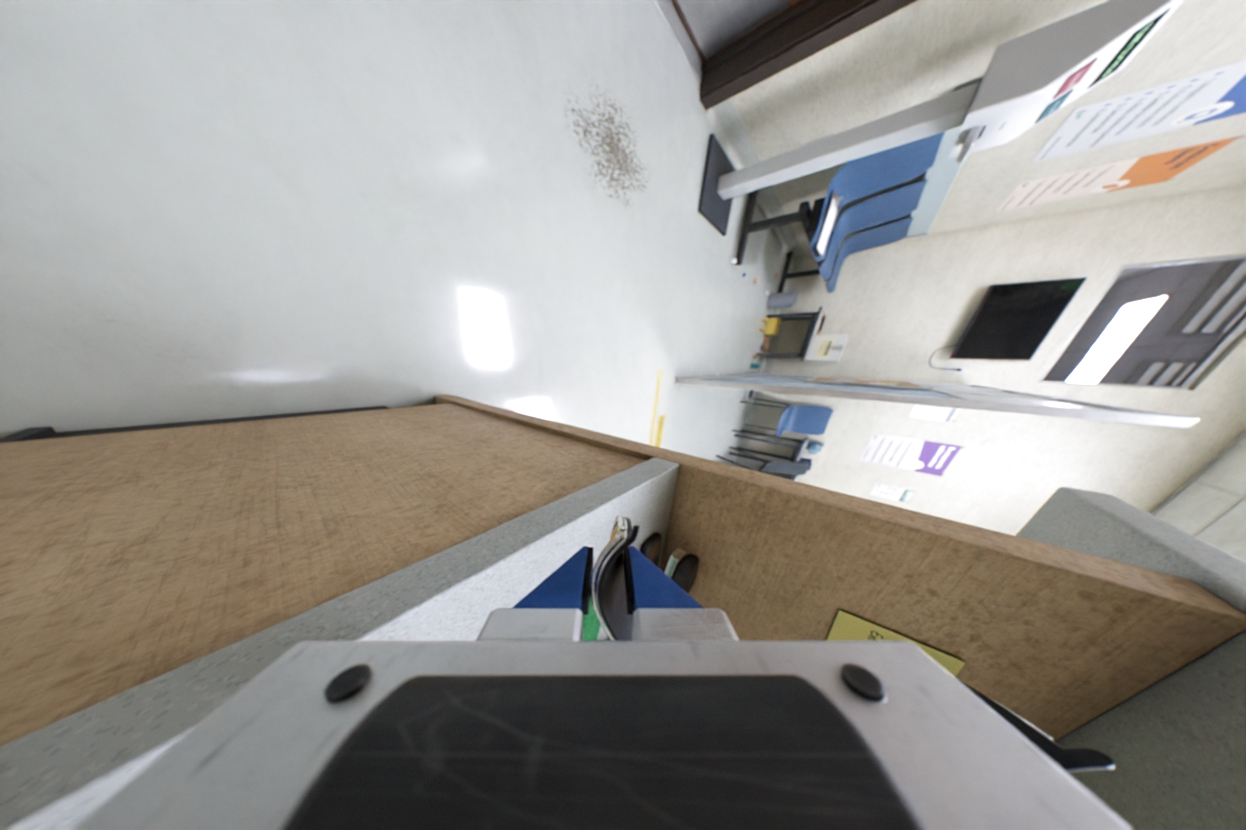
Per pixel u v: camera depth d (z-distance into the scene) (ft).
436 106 1.926
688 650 0.184
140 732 0.276
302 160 1.595
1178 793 0.454
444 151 2.030
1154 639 0.512
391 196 1.904
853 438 9.660
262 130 1.474
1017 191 5.455
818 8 2.899
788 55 3.177
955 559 0.650
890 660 0.178
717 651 0.184
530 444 1.296
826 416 9.855
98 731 0.275
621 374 4.413
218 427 1.390
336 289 1.853
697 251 4.895
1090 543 0.742
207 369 1.583
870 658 0.180
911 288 7.836
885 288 8.145
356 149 1.727
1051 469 7.265
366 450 1.144
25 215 1.145
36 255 1.182
